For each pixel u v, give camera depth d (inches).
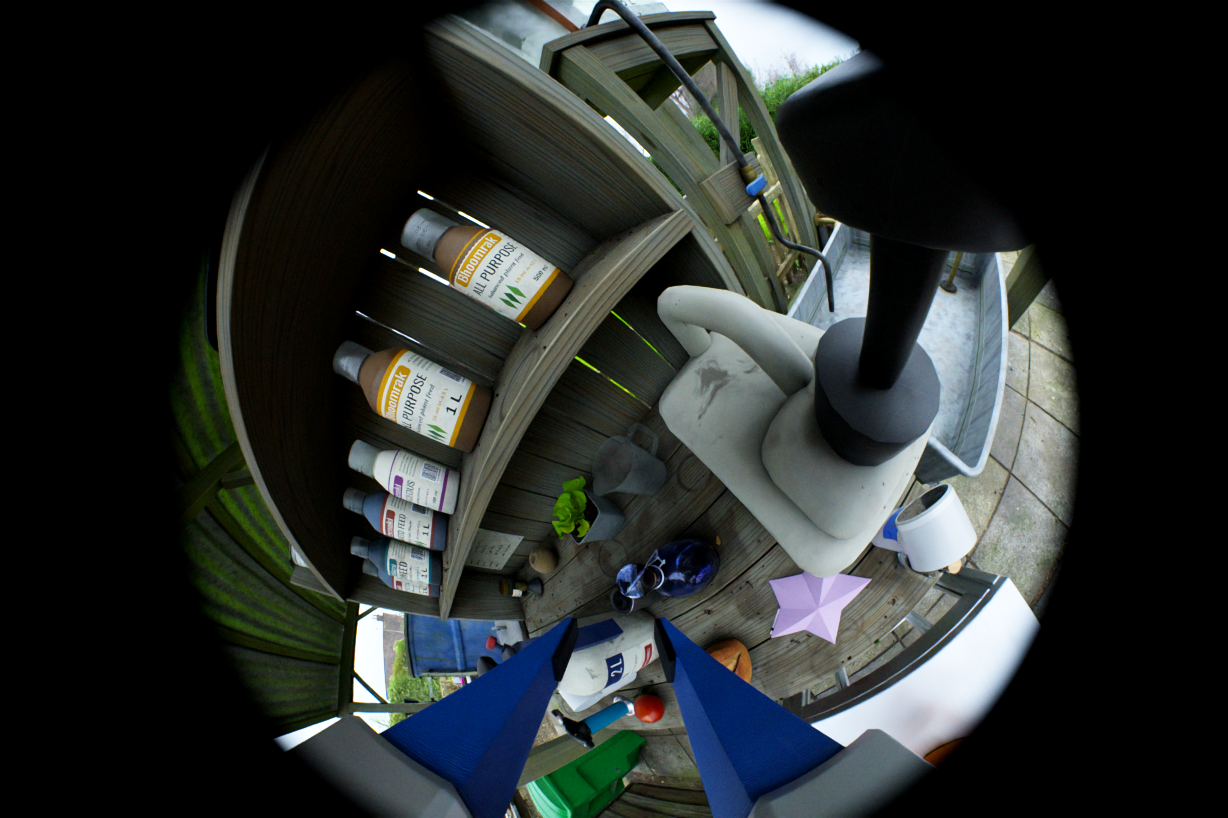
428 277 6.57
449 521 11.63
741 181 6.78
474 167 3.49
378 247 3.38
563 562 20.19
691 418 5.39
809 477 2.32
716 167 12.97
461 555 8.48
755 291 15.10
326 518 5.04
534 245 8.58
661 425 18.04
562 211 7.32
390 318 6.42
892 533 3.13
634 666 7.77
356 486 9.05
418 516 10.20
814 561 2.39
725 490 12.88
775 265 36.07
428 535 10.30
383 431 9.32
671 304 3.87
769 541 9.45
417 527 9.78
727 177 6.52
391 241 3.82
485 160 3.17
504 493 17.70
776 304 36.04
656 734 18.85
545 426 16.09
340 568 5.73
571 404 16.06
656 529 14.96
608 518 15.59
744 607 8.54
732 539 11.08
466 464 10.08
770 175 17.67
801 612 5.65
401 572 9.03
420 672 12.57
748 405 4.35
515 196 5.93
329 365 4.05
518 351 9.18
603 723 6.05
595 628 7.61
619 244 6.09
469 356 10.74
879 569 3.95
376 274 4.36
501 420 6.43
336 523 6.36
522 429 6.64
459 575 9.36
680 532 13.65
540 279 5.97
